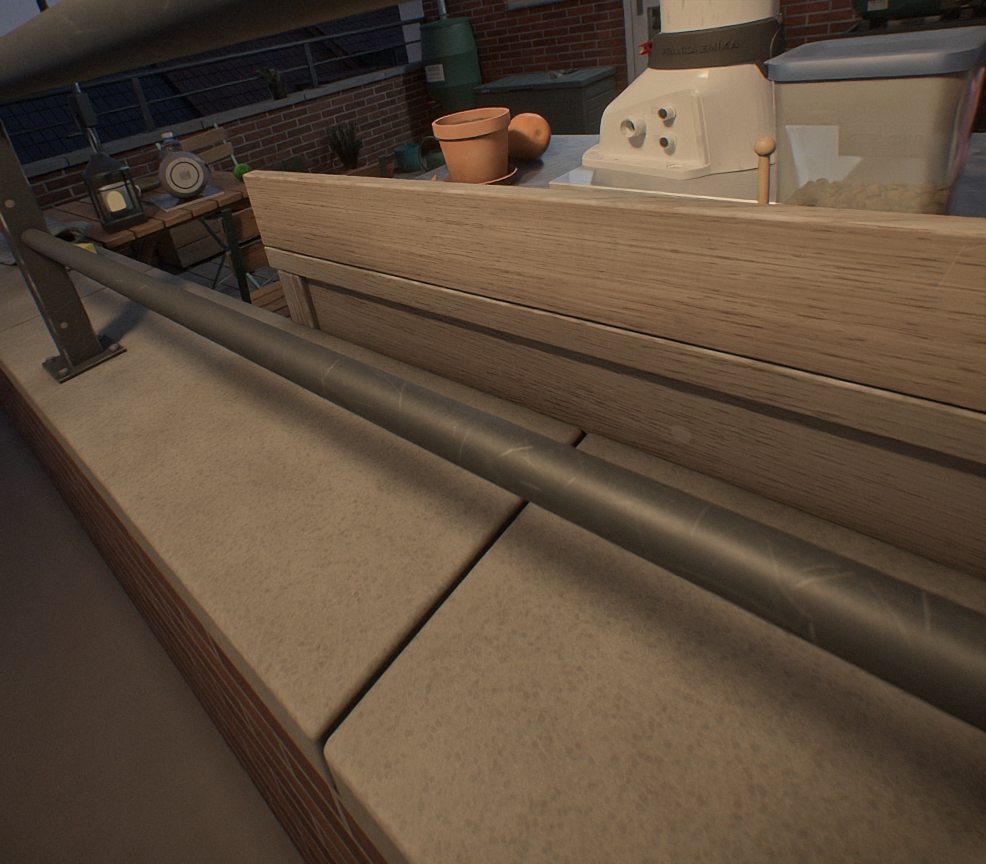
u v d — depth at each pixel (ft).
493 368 1.686
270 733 1.875
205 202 5.380
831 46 1.367
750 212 1.008
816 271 0.964
